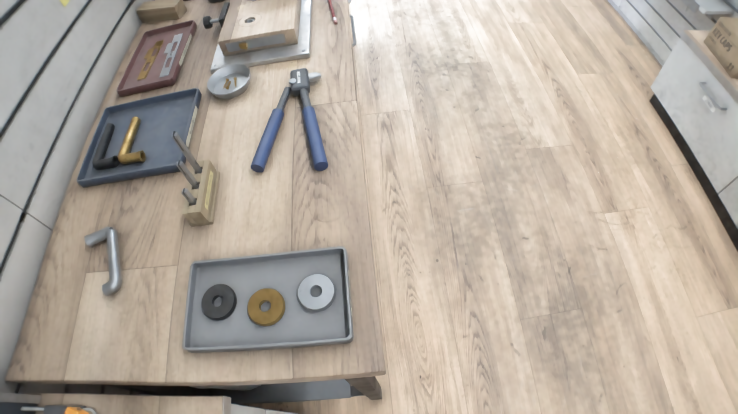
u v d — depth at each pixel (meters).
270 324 0.489
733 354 1.158
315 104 0.706
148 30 0.916
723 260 1.352
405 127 1.805
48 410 0.463
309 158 0.639
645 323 1.258
